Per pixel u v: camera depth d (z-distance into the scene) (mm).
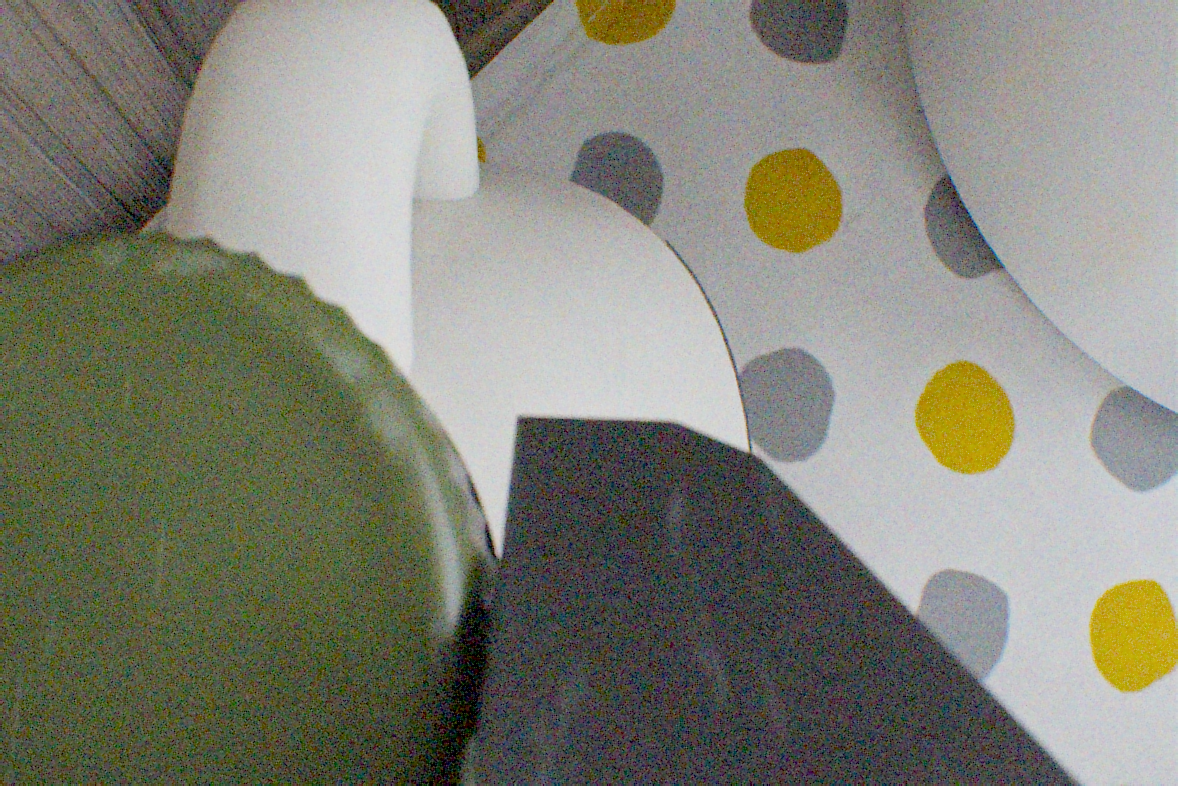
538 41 282
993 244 267
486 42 283
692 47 281
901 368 271
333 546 81
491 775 66
